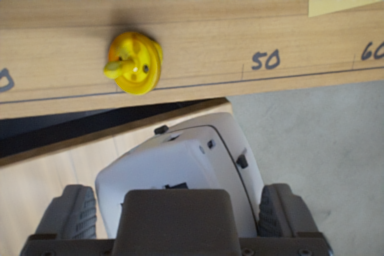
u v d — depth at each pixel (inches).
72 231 7.39
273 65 16.30
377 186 72.14
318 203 69.87
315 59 16.76
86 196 8.41
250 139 61.78
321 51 16.71
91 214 8.74
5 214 16.29
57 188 16.51
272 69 16.37
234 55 15.71
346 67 17.30
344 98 63.92
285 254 6.40
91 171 16.67
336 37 16.67
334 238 73.63
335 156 67.39
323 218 71.33
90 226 8.82
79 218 7.85
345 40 16.84
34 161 15.87
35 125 41.60
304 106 62.41
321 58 16.82
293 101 61.57
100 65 14.43
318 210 70.40
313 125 64.08
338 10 16.26
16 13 13.17
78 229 7.64
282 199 8.18
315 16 16.09
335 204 70.98
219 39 15.32
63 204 8.01
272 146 63.33
